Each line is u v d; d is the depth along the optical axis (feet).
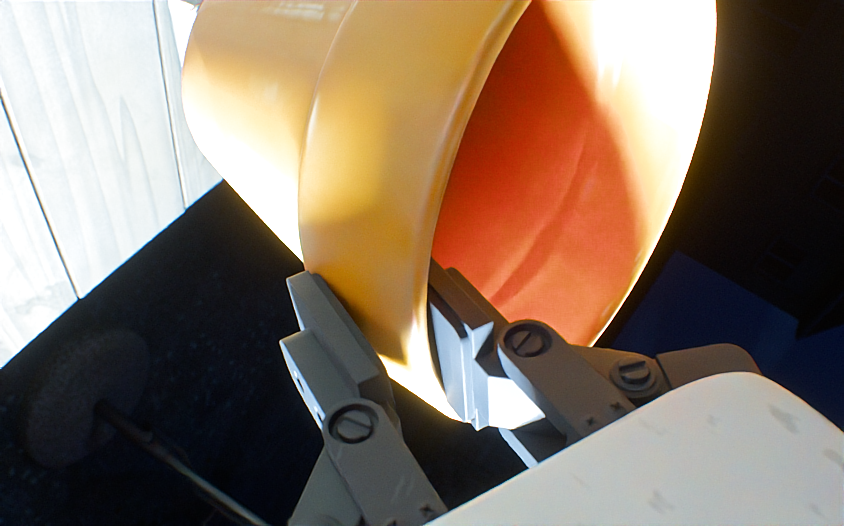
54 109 1.534
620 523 0.303
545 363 0.416
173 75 1.847
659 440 0.338
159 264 6.412
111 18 1.530
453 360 0.468
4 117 1.415
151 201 2.073
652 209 0.736
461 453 28.448
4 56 1.324
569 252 0.775
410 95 0.384
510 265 0.773
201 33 0.622
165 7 1.668
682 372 0.431
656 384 0.417
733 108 19.062
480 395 0.467
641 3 0.610
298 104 0.488
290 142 0.503
